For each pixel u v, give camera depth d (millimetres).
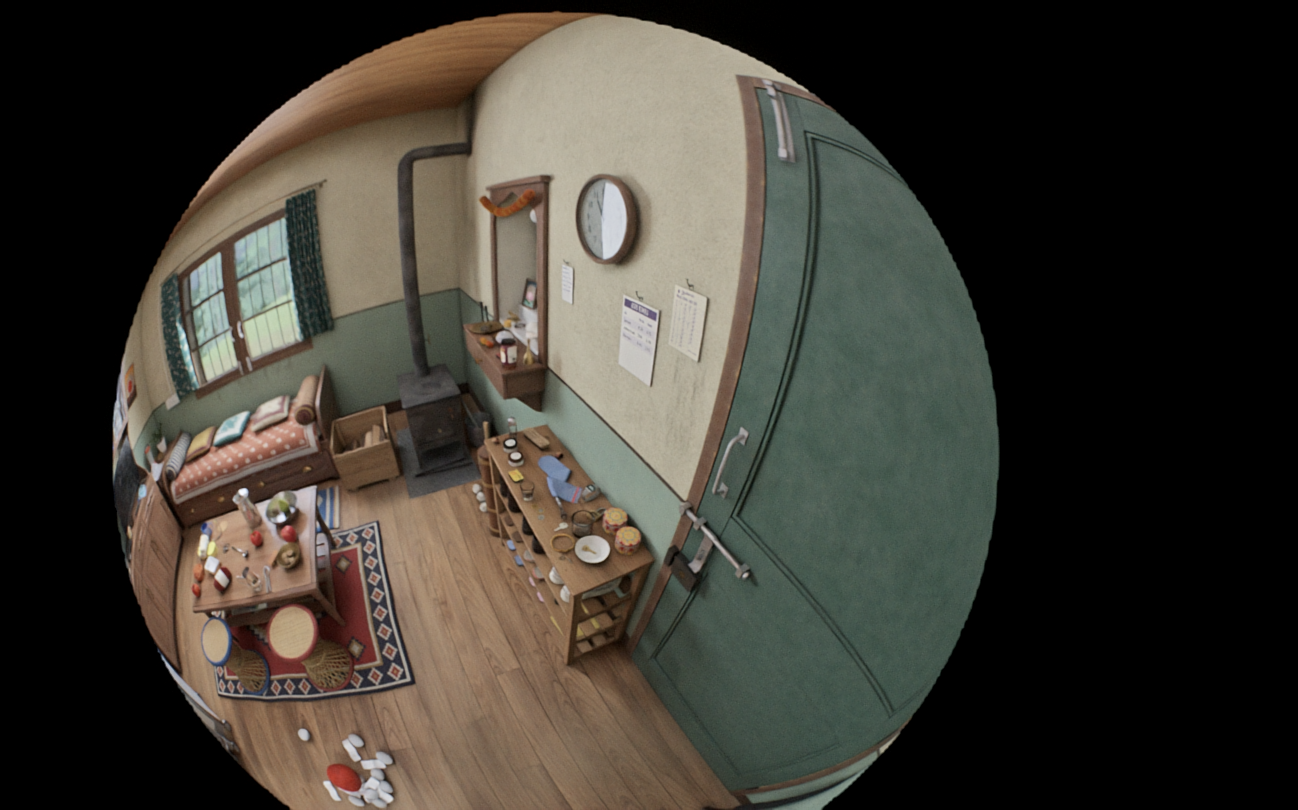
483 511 2251
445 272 2605
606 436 1255
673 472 967
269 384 2348
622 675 1453
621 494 1263
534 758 1124
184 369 1673
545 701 1356
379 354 2747
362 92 814
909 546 349
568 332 1295
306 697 1150
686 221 639
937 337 234
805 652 586
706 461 823
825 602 547
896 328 314
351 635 1510
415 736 1149
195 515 1797
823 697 509
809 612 580
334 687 1226
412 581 1829
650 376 940
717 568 862
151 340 1198
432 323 2815
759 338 585
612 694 1378
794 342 517
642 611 1326
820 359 482
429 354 2962
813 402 522
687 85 388
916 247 196
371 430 2534
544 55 663
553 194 1070
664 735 1187
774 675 695
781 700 662
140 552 808
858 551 467
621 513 1236
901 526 369
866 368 397
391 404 3054
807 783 446
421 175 2000
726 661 889
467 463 2561
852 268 351
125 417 790
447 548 2020
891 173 124
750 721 784
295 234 1706
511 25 392
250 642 1286
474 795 941
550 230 1177
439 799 893
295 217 1620
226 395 2132
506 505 1651
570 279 1156
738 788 794
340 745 1001
